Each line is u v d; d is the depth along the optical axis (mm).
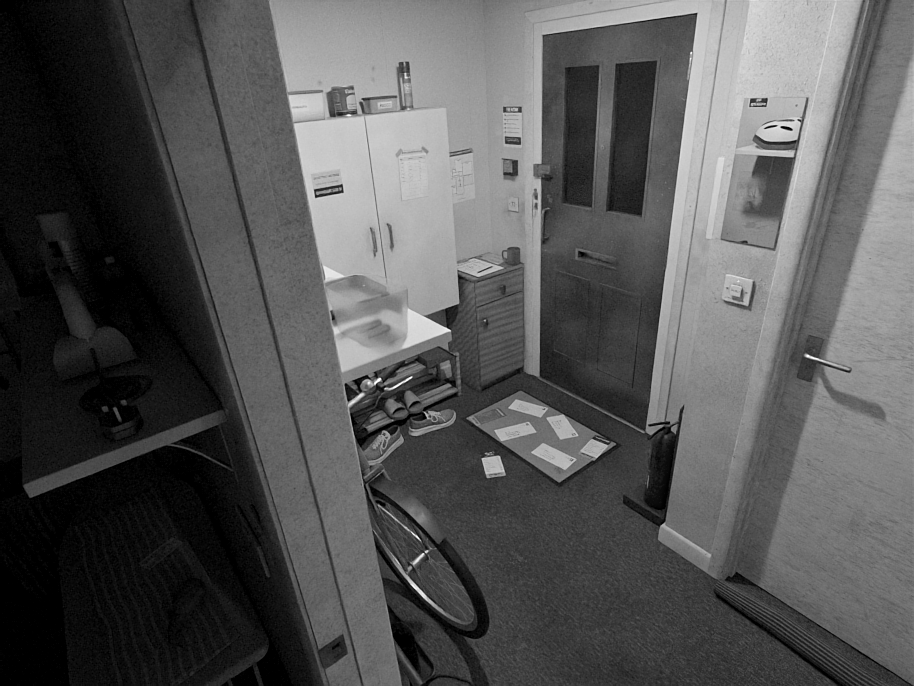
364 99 2555
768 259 1547
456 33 2833
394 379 3032
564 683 1776
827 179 1385
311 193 2417
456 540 2355
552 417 3127
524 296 3403
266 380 616
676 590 2061
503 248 3412
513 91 2905
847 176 1387
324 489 708
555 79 2664
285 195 559
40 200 2007
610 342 2950
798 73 1340
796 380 1669
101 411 767
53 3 809
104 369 888
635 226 2573
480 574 2186
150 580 1212
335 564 767
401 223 2764
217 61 471
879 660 1754
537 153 2915
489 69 2994
